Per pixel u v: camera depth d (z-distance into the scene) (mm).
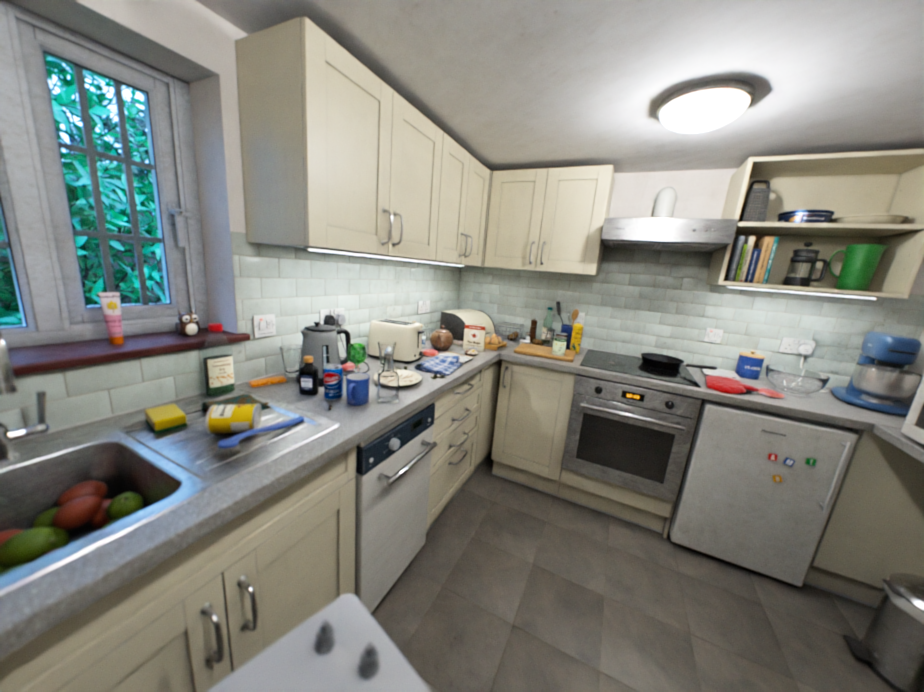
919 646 1169
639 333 2252
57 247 913
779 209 1831
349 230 1192
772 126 1390
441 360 1702
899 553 1435
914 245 1467
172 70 1030
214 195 1140
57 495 757
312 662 458
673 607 1475
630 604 1473
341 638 490
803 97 1170
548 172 2041
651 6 842
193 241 1186
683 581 1611
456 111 1493
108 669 549
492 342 2119
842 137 1431
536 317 2542
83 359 847
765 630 1405
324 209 1082
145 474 770
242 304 1210
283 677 439
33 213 859
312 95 977
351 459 1020
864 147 1505
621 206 2178
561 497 2148
